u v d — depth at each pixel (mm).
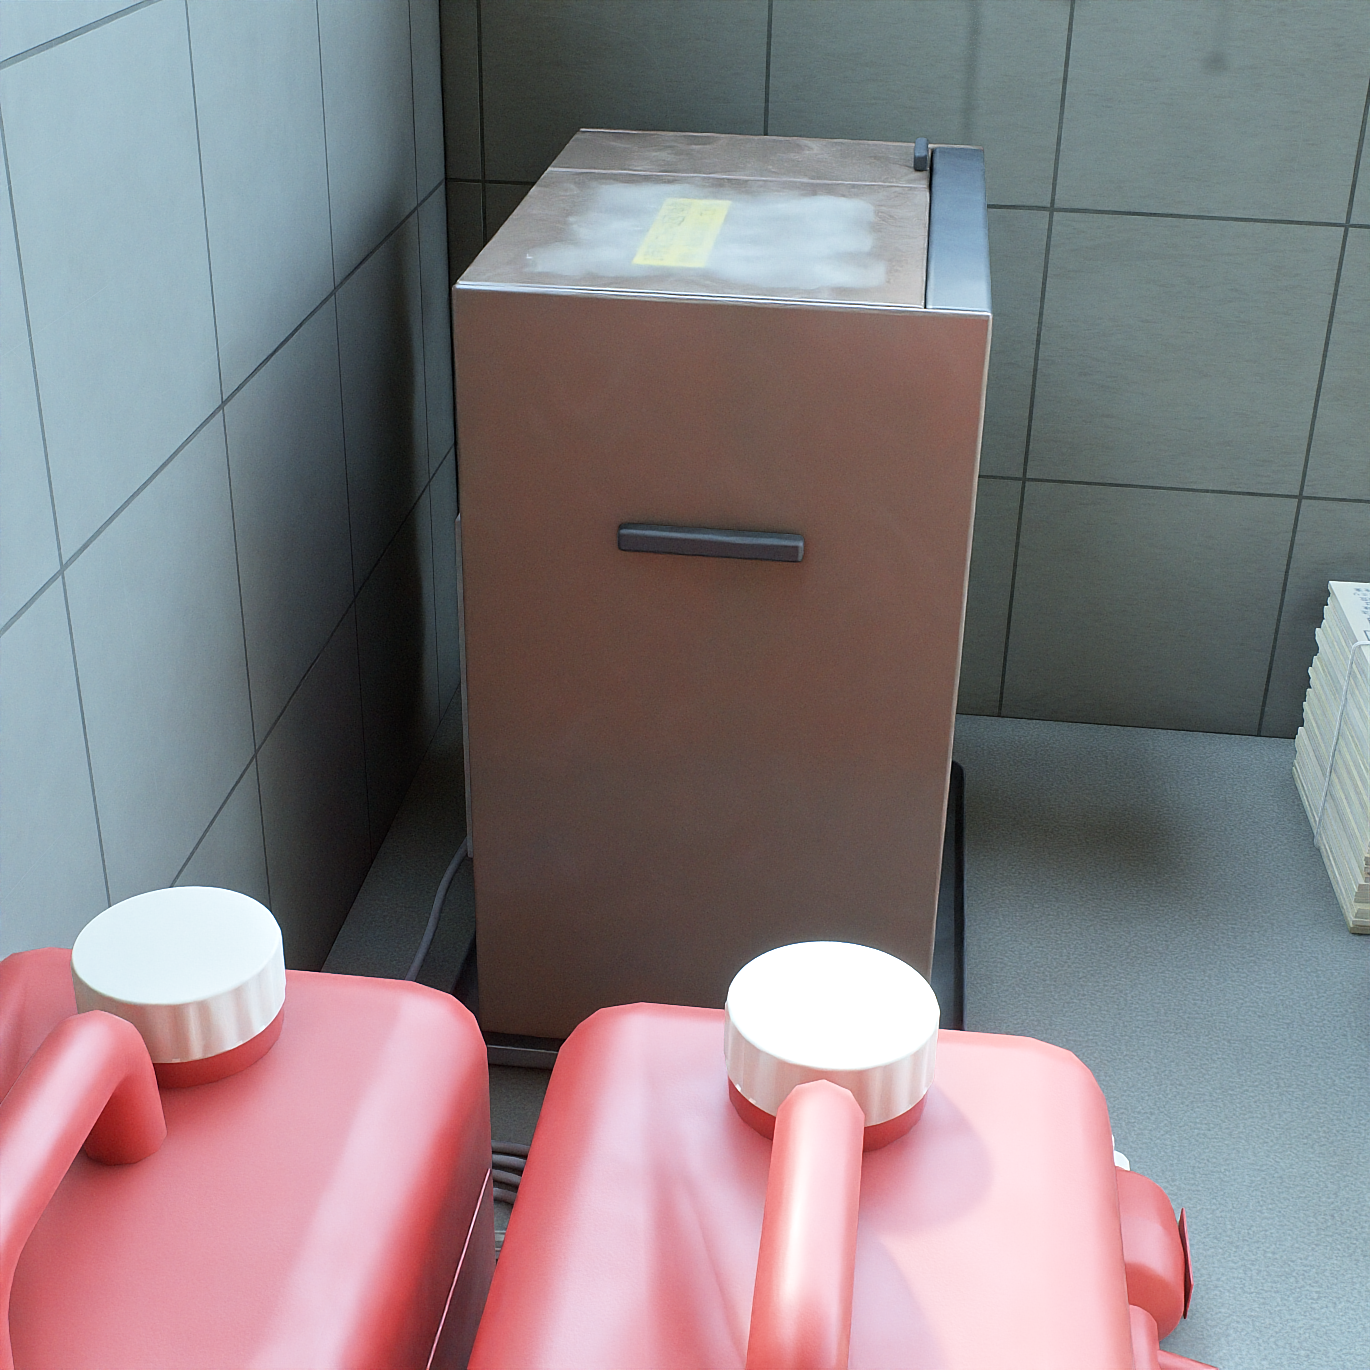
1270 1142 1105
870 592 983
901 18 1310
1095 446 1431
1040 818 1410
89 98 794
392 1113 599
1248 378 1393
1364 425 1398
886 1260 544
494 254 985
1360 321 1364
